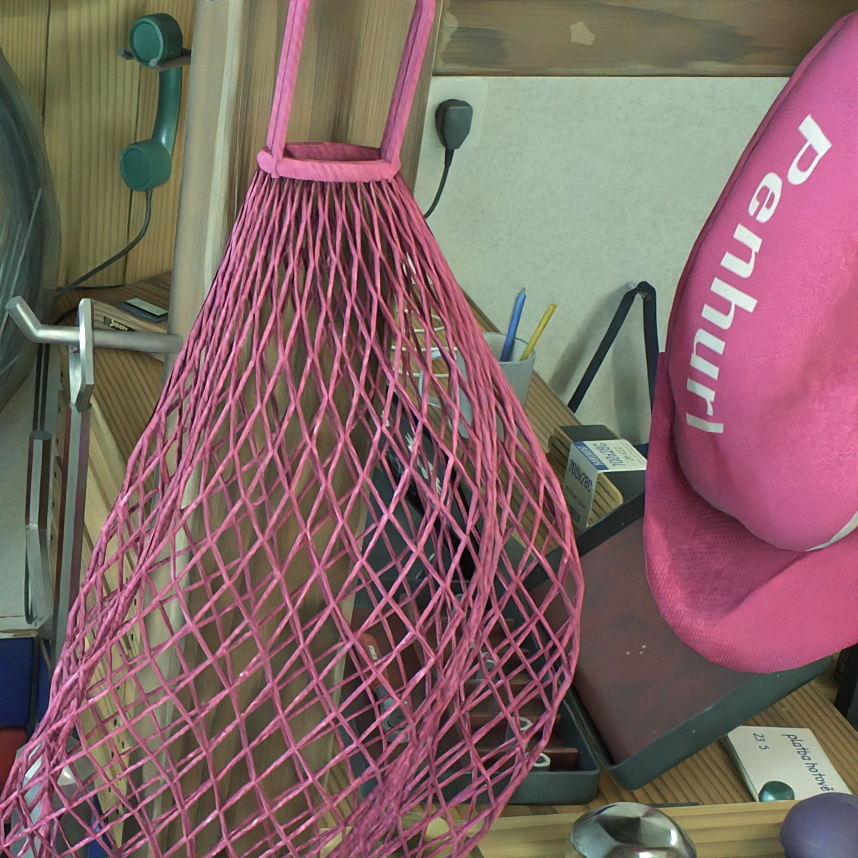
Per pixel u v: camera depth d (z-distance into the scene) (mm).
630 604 1752
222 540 630
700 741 1587
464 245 2572
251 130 565
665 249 2621
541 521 2034
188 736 665
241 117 563
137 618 579
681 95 2518
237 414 609
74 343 610
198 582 627
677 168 2567
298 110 565
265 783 680
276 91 545
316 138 569
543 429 2221
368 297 589
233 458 569
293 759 674
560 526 611
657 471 654
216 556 575
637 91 2506
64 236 2465
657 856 772
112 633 584
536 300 2628
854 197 571
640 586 1760
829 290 583
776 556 677
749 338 597
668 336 629
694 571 673
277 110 545
